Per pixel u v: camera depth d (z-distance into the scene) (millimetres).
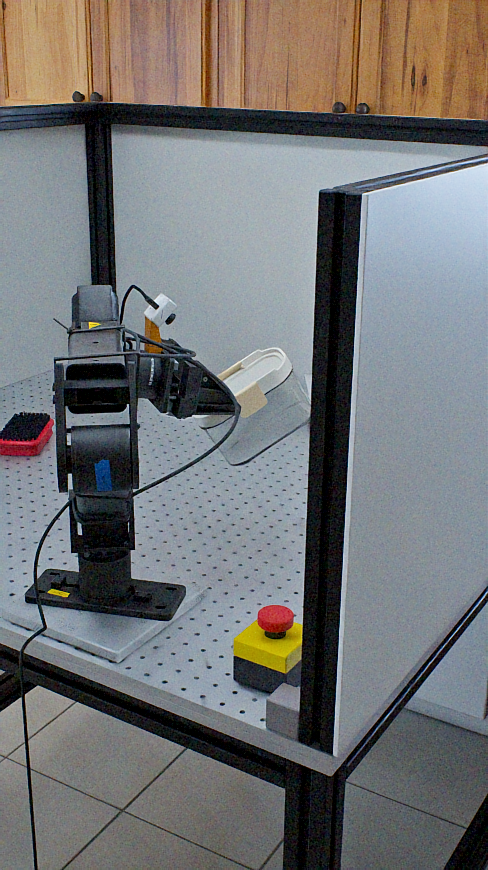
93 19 2621
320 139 1929
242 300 2129
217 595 1314
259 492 1622
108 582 1234
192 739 1133
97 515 1178
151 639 1214
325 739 1017
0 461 1729
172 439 1837
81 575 1245
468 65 2184
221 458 1755
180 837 2115
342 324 869
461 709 2331
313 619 980
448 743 2412
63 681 1230
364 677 1035
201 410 1307
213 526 1504
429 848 2093
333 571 950
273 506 1573
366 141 1882
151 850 2077
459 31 2173
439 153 1817
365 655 1025
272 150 1989
